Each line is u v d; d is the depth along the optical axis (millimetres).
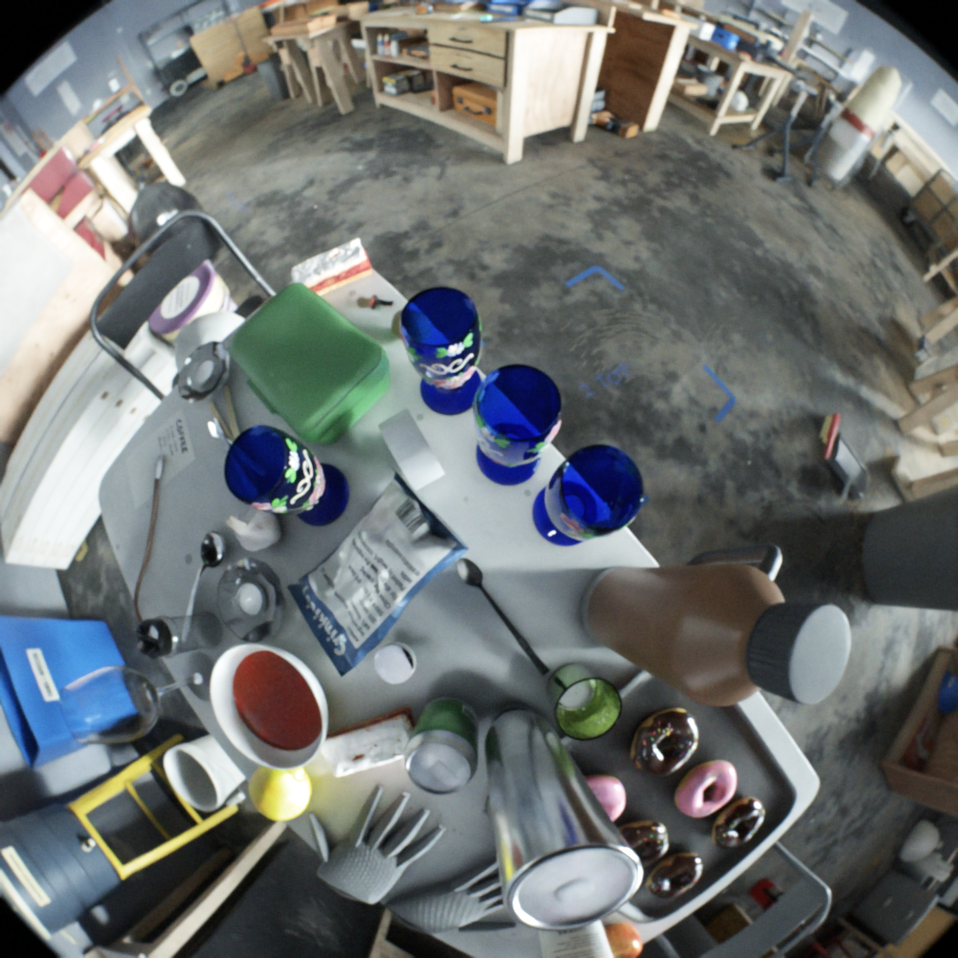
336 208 1447
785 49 835
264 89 1971
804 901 313
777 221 1536
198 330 629
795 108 1086
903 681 1034
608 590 344
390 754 344
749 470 1221
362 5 872
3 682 447
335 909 716
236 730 330
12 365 785
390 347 474
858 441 1262
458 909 309
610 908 115
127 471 439
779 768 349
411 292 1335
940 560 704
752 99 2144
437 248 1382
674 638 196
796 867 408
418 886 336
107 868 285
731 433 1247
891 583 973
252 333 398
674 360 1296
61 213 993
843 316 1409
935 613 1095
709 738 380
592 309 1330
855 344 1375
